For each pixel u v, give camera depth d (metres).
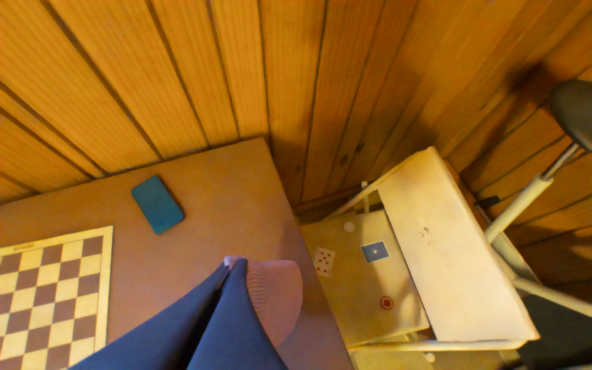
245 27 0.478
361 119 0.859
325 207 1.409
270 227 0.595
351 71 0.660
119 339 0.069
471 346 0.520
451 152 1.422
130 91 0.509
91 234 0.577
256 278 0.143
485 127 1.196
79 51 0.424
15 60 0.403
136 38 0.434
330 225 0.898
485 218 1.075
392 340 1.132
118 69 0.466
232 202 0.622
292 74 0.605
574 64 0.846
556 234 1.048
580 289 1.021
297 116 0.738
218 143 0.725
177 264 0.554
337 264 0.839
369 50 0.629
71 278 0.534
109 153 0.624
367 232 0.890
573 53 0.841
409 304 0.790
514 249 0.965
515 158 1.109
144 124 0.587
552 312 0.835
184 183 0.642
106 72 0.464
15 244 0.566
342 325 0.760
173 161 0.670
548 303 0.835
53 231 0.581
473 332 0.517
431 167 0.605
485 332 0.498
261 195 0.632
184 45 0.469
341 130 0.875
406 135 1.068
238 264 0.116
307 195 1.261
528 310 0.914
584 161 0.894
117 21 0.405
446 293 0.566
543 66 0.925
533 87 0.972
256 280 0.142
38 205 0.608
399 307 0.785
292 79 0.618
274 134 0.773
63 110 0.496
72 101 0.487
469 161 1.330
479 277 0.510
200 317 0.080
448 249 0.565
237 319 0.077
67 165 0.613
